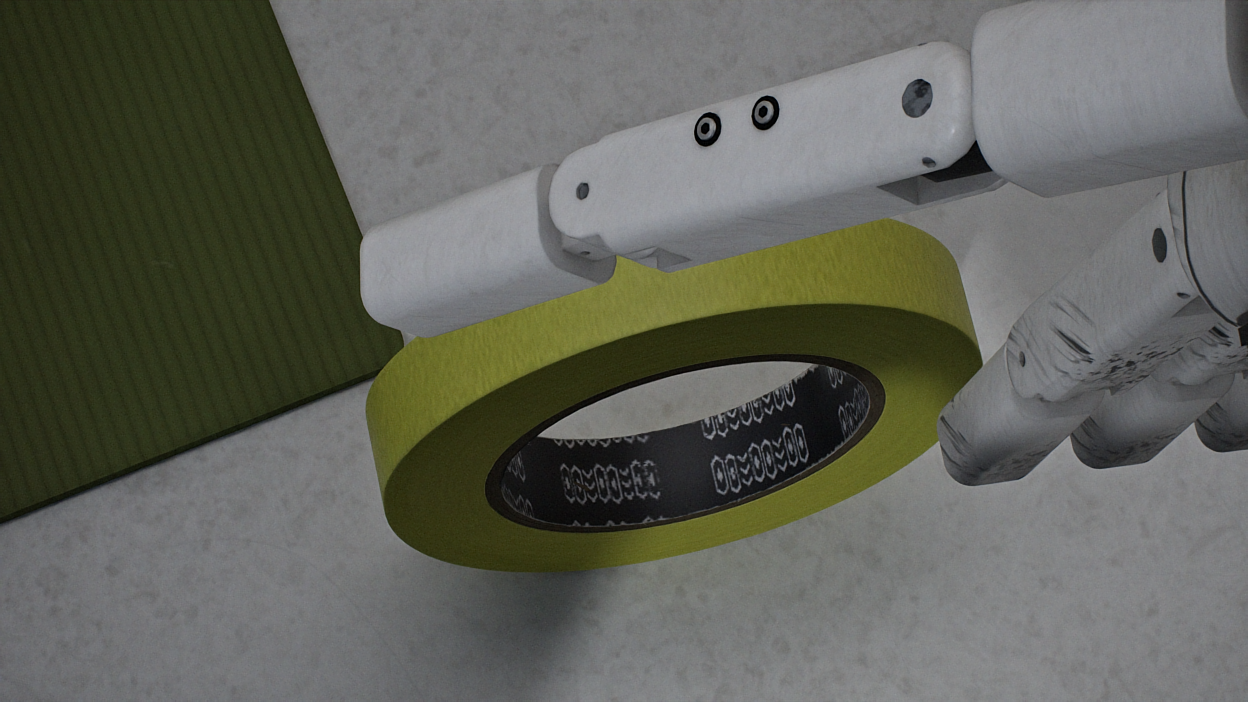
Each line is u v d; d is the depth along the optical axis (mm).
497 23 807
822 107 367
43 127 791
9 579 754
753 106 373
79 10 802
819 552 761
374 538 760
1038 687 751
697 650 752
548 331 651
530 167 794
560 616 754
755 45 807
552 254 391
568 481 733
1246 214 386
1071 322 439
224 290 777
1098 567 761
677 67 804
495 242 394
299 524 761
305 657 749
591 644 752
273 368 770
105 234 781
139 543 758
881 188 365
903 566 761
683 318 645
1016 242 790
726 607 756
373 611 754
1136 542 764
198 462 765
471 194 399
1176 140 341
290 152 790
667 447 743
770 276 650
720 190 374
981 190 366
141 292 776
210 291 777
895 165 360
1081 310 436
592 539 738
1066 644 755
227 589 755
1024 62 348
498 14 808
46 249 779
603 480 738
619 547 747
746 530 755
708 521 745
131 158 788
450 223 399
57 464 760
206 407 766
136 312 774
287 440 768
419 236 402
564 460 735
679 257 390
